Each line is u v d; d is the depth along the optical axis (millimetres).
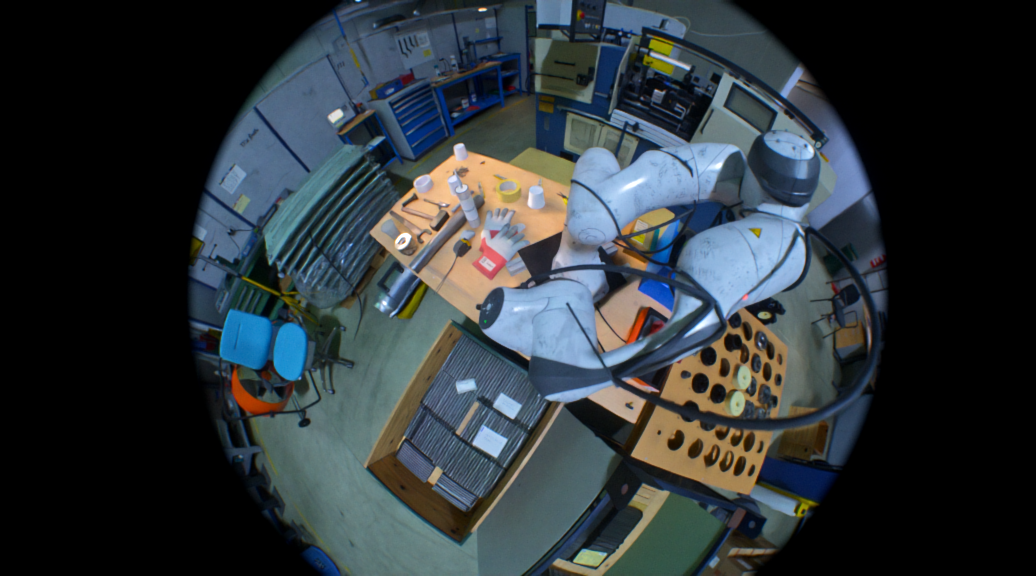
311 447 1045
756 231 142
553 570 765
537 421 1094
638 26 958
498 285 720
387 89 1343
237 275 601
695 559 389
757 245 139
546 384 223
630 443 516
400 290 1332
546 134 1977
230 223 682
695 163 225
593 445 838
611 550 731
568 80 1273
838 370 1144
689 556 430
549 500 747
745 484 360
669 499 894
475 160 985
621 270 208
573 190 342
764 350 548
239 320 563
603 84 1187
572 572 711
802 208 110
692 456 452
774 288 140
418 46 1397
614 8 868
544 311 273
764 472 844
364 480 1027
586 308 271
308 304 1601
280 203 1037
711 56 590
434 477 1005
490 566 544
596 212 301
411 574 663
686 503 760
